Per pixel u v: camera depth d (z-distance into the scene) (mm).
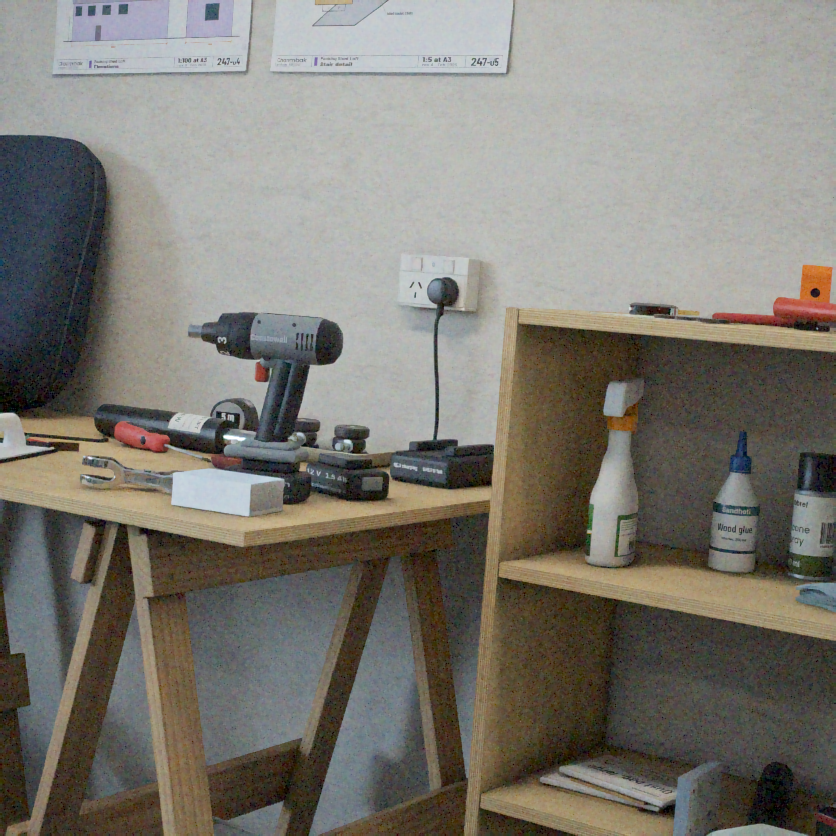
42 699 2893
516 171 2341
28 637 2908
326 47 2511
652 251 2229
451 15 2388
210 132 2648
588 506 2168
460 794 2262
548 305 2319
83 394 2818
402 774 2478
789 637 2138
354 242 2499
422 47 2416
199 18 2648
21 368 2594
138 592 1864
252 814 2640
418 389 2443
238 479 1839
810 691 2125
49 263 2599
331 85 2514
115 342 2774
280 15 2559
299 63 2539
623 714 2272
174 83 2686
